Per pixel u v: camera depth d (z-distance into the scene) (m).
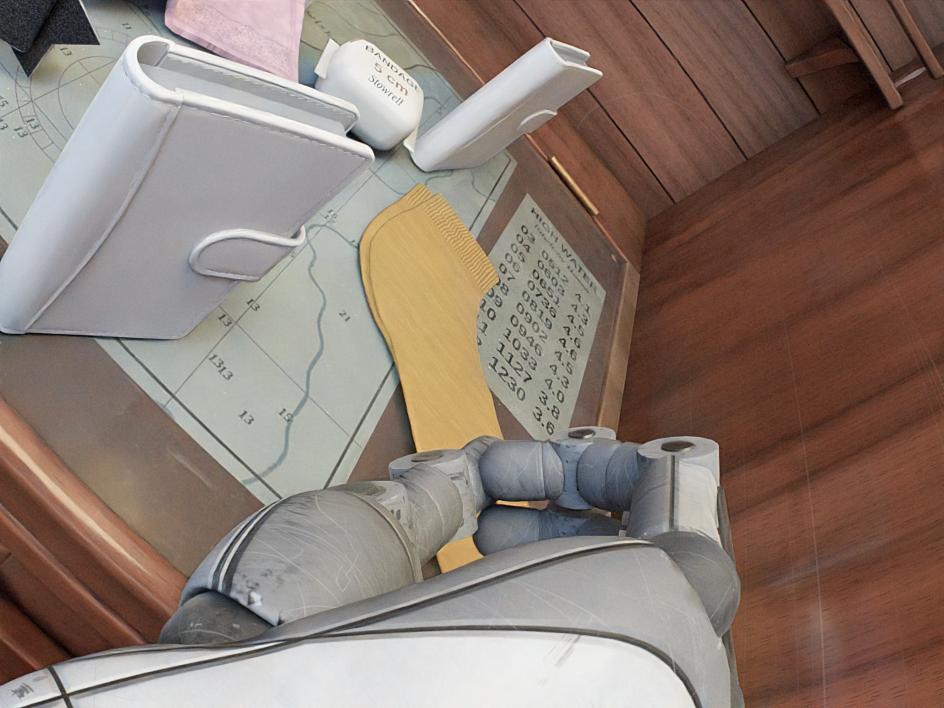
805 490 0.320
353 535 0.100
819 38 0.600
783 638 0.266
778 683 0.251
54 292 0.188
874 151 0.509
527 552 0.095
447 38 0.573
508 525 0.179
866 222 0.447
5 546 0.186
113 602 0.183
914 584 0.238
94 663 0.073
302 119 0.189
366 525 0.104
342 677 0.073
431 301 0.372
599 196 0.666
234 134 0.162
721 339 0.475
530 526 0.178
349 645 0.077
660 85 0.671
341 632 0.079
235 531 0.098
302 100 0.181
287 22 0.381
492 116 0.405
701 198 0.692
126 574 0.174
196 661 0.073
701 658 0.091
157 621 0.181
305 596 0.086
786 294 0.458
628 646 0.085
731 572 0.100
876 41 0.583
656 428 0.452
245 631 0.082
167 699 0.067
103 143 0.147
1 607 0.265
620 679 0.083
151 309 0.222
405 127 0.383
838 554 0.278
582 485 0.163
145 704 0.066
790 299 0.450
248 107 0.158
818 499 0.310
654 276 0.631
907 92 0.539
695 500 0.127
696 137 0.691
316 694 0.071
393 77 0.379
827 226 0.482
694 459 0.142
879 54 0.589
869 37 0.584
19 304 0.186
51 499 0.166
